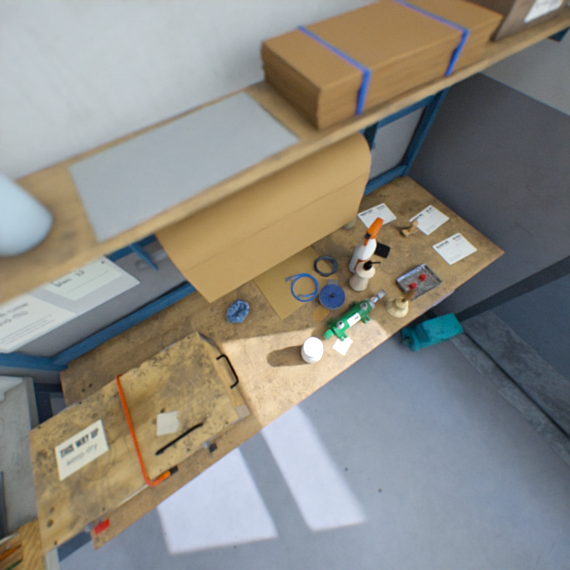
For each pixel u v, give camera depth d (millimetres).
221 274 625
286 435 1501
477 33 424
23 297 597
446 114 986
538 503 1305
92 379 854
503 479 1356
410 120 951
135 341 906
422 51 398
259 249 633
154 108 472
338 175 593
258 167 382
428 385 1580
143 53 406
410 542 1265
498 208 1000
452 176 1094
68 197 375
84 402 652
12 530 655
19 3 310
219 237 528
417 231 1052
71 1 330
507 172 911
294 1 464
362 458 1430
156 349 888
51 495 567
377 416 1519
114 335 891
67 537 533
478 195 1041
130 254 704
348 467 1415
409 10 454
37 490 573
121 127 466
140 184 379
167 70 439
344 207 713
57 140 430
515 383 1556
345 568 1237
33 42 339
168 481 716
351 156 589
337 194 638
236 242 560
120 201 365
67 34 349
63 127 421
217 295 697
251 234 568
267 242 629
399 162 1155
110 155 414
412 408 1528
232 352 869
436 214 1084
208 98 509
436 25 423
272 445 1482
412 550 1252
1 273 320
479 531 1270
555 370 1279
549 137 769
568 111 709
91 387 843
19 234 314
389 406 1539
